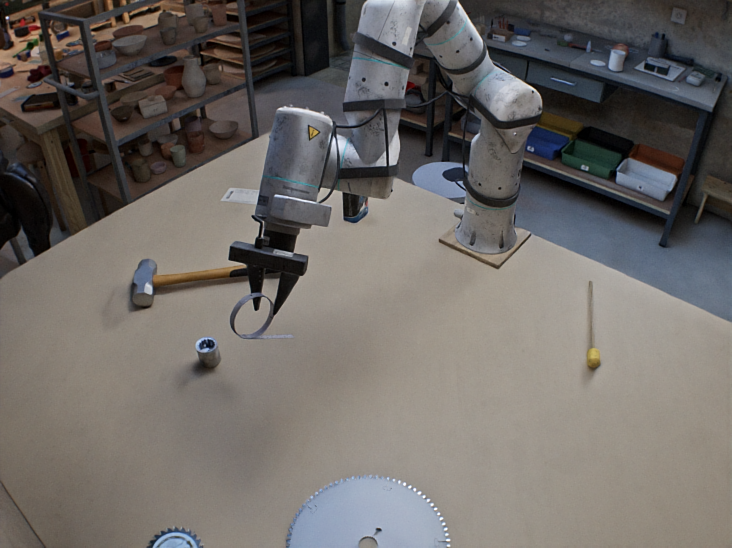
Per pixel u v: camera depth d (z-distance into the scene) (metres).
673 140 3.165
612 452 0.976
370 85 0.967
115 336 1.208
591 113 3.430
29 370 1.121
